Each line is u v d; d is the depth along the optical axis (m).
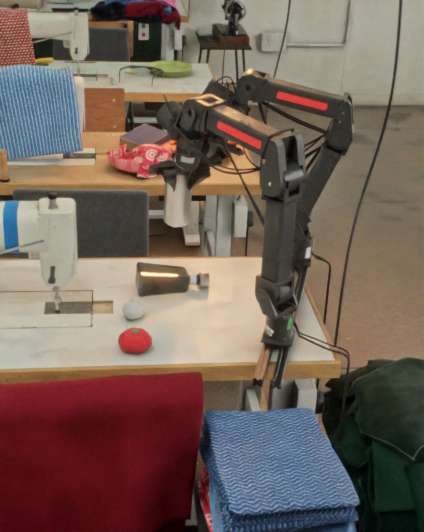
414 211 4.754
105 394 1.714
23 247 1.982
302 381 2.044
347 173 5.252
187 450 1.797
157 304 2.154
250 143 1.837
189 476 1.831
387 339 3.533
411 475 1.862
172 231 4.401
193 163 2.023
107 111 3.744
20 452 1.720
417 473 1.859
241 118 1.863
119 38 4.779
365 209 4.756
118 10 5.335
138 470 1.767
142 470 1.772
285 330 1.955
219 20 6.196
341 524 1.710
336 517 1.683
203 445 1.882
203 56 6.295
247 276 2.309
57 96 2.931
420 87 6.569
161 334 2.027
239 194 2.929
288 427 1.867
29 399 1.692
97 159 3.071
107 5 5.303
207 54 5.812
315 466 1.762
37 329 2.027
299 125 6.076
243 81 2.147
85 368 1.889
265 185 1.821
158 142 3.201
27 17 3.875
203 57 6.298
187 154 1.995
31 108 2.949
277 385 1.840
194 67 4.296
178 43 5.525
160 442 1.770
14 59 3.931
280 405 2.063
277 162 1.780
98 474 1.777
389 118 6.293
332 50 6.374
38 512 1.786
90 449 1.759
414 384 2.070
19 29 3.877
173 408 1.740
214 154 2.176
